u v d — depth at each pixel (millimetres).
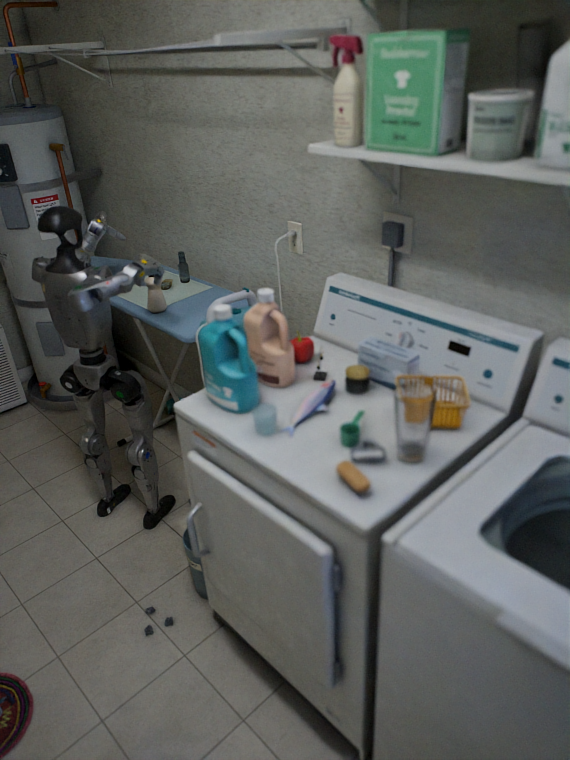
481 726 1146
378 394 1588
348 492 1260
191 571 2128
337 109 1510
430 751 1325
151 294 2189
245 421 1511
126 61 2489
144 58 2391
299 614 1456
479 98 1239
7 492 2731
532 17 1312
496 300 1652
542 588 1009
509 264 1581
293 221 2127
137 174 2776
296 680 1726
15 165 2702
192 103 2282
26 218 2812
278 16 1820
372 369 1624
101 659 1967
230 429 1484
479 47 1419
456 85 1320
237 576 1649
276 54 1884
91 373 2137
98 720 1791
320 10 1702
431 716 1265
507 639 995
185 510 2564
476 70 1446
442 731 1256
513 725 1073
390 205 1789
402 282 1871
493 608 994
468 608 1038
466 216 1619
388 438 1417
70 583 2251
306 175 1993
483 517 1160
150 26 2285
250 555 1531
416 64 1309
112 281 1804
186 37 2160
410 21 1519
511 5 1333
